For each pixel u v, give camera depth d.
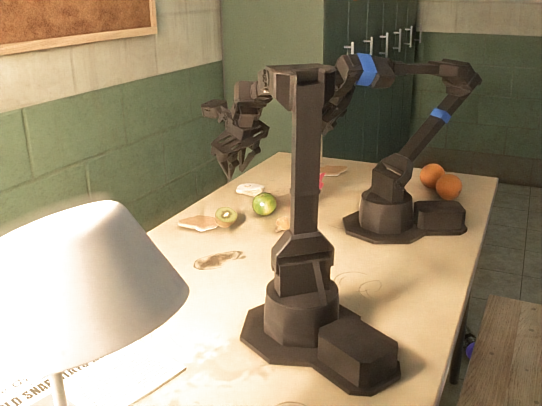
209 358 0.920
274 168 1.879
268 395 0.834
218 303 1.081
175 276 0.553
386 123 3.306
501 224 3.294
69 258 0.476
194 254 1.281
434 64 1.317
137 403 0.819
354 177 1.783
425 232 1.356
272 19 2.240
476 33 3.740
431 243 1.321
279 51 2.272
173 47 2.066
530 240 3.080
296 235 0.907
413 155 1.353
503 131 3.870
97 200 1.808
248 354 0.929
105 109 1.783
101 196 1.823
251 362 0.909
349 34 2.461
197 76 2.239
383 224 1.342
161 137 2.077
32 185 1.555
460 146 4.029
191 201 2.328
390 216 1.335
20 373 0.471
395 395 0.829
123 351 0.929
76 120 1.674
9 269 0.477
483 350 1.416
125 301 0.487
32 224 0.566
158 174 2.092
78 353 0.464
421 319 1.019
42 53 1.521
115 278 0.489
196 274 1.192
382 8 2.898
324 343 0.875
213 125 2.404
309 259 0.936
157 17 1.955
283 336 0.926
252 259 1.255
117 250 0.500
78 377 0.865
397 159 1.360
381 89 3.095
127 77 1.858
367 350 0.843
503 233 3.173
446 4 3.759
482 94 3.850
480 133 3.941
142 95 1.942
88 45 1.675
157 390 0.846
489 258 2.883
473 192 1.644
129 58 1.853
